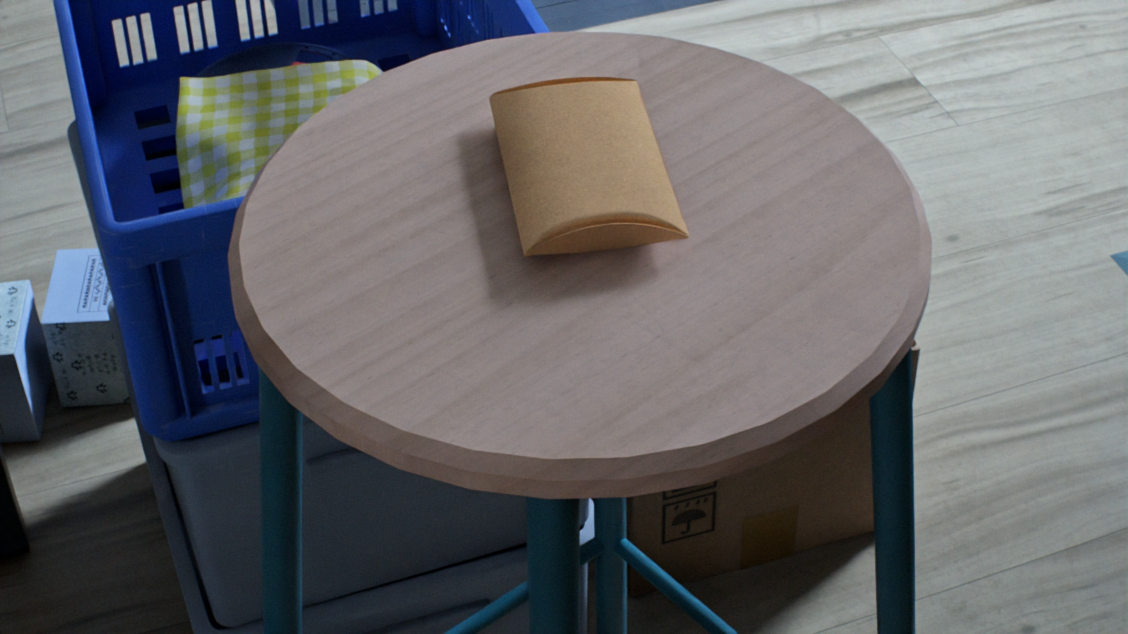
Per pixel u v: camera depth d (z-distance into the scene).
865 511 1.530
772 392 0.748
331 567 1.250
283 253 0.822
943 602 1.491
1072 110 2.013
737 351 0.767
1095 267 1.807
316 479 1.193
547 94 0.877
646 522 1.450
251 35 1.412
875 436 0.902
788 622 1.481
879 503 0.930
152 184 1.332
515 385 0.754
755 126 0.887
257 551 1.215
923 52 2.102
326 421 0.755
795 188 0.849
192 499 1.168
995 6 2.179
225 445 1.133
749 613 1.490
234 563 1.214
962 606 1.487
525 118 0.866
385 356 0.769
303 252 0.822
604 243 0.812
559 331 0.779
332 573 1.255
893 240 0.820
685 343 0.771
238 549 1.207
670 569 1.496
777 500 1.484
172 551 1.310
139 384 1.090
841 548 1.539
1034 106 2.019
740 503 1.472
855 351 0.765
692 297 0.793
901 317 0.781
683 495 1.444
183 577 1.291
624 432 0.733
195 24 2.182
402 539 1.258
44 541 1.562
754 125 0.887
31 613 1.500
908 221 0.830
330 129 0.892
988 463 1.608
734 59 0.931
